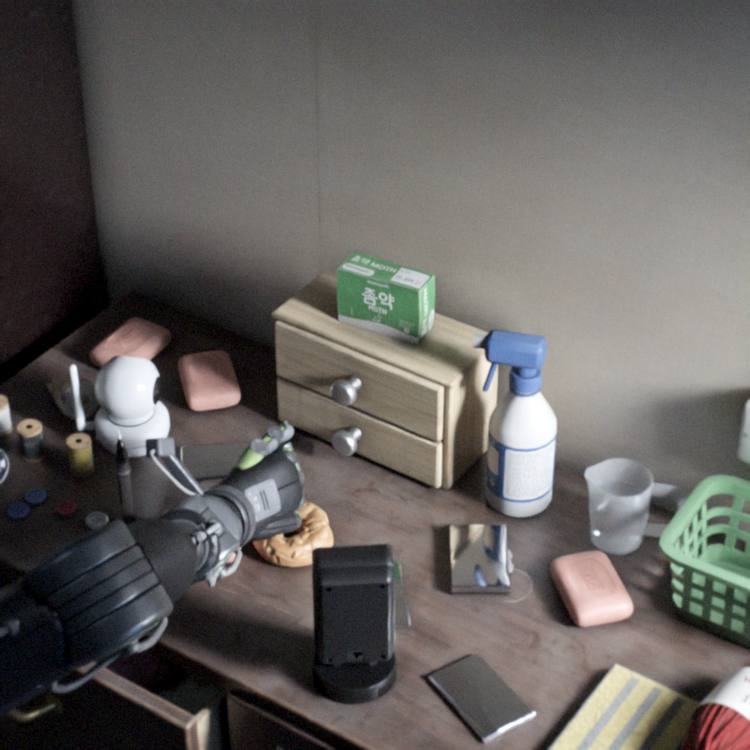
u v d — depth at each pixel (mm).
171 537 1463
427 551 1904
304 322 1980
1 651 1365
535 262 1901
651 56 1689
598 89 1743
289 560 1871
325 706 1729
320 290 2030
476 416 1980
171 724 1744
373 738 1697
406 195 1958
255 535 1794
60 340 2289
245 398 2115
